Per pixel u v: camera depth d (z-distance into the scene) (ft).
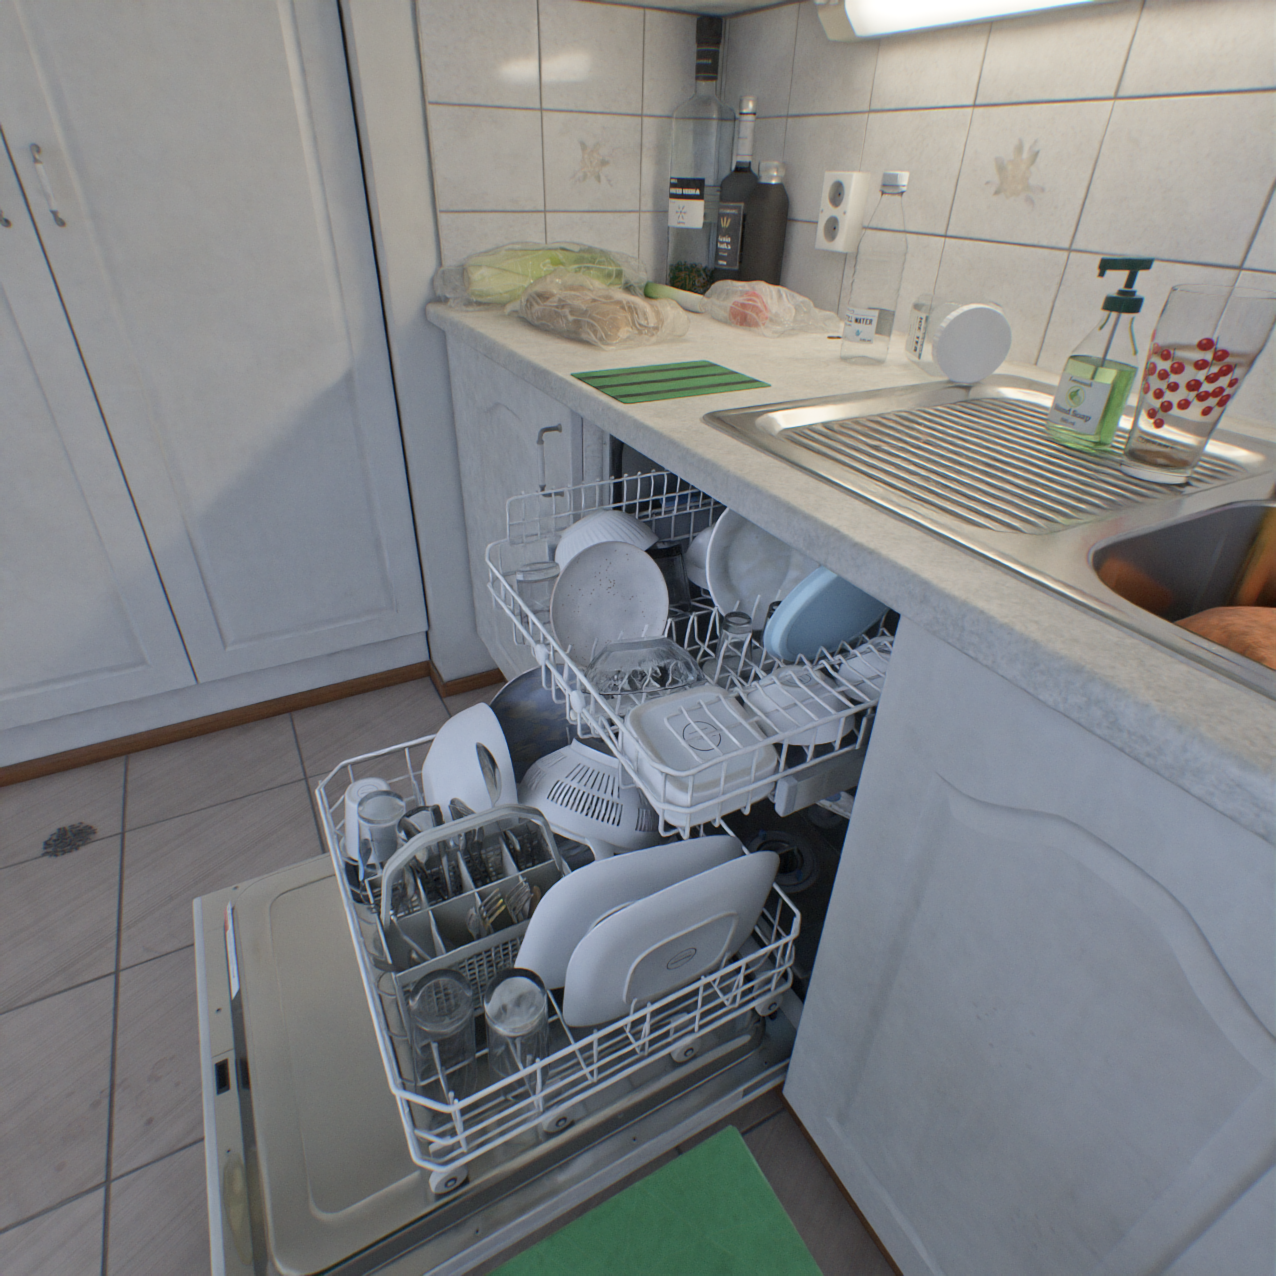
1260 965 1.286
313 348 4.625
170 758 5.401
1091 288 3.126
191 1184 3.177
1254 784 1.140
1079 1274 1.830
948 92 3.474
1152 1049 1.507
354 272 4.534
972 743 1.731
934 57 3.494
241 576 5.078
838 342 3.865
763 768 2.257
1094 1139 1.691
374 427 5.024
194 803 5.035
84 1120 3.377
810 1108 2.860
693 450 2.350
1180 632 1.455
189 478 4.644
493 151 4.381
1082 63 2.957
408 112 4.118
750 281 4.610
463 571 5.644
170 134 3.846
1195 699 1.285
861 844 2.190
